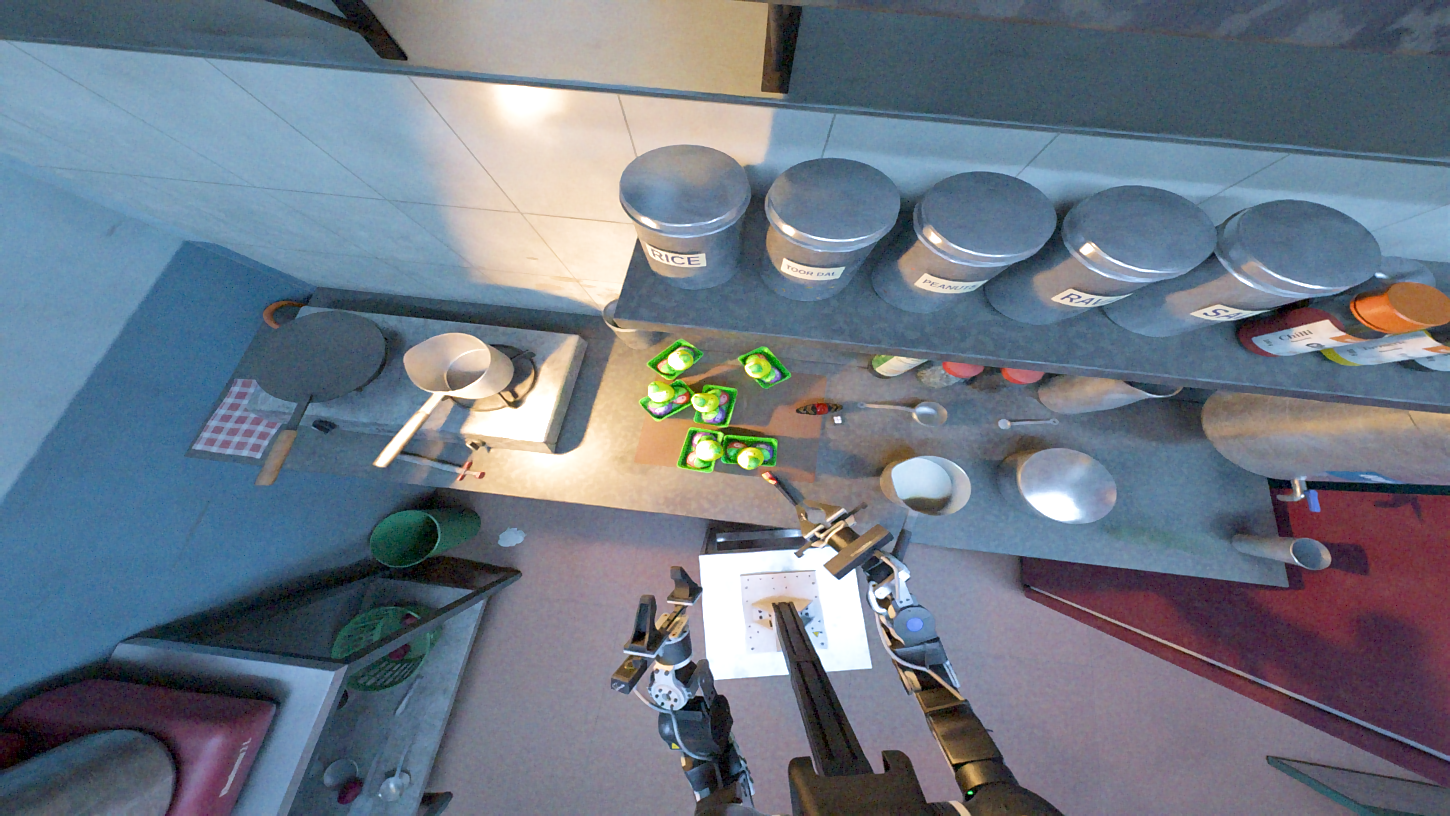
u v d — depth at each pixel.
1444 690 0.618
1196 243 0.300
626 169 0.320
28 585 0.678
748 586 1.073
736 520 0.806
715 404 0.781
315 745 0.784
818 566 1.097
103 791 0.566
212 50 0.356
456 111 0.387
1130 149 0.345
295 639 1.150
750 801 0.527
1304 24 0.108
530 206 0.530
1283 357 0.405
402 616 1.291
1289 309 0.394
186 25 0.336
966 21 0.269
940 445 0.853
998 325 0.414
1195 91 0.297
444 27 0.313
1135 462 0.844
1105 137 0.337
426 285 0.868
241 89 0.390
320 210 0.602
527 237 0.613
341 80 0.366
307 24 0.323
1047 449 0.782
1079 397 0.787
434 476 0.829
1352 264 0.295
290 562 1.096
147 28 0.342
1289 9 0.105
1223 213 0.406
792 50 0.297
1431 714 0.625
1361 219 0.393
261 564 1.026
